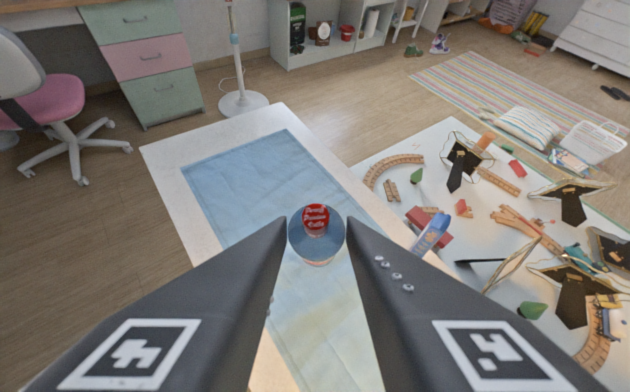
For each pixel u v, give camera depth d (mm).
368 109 2084
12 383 903
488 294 652
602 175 1856
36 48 1514
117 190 1414
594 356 574
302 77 2285
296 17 2202
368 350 360
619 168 1922
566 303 617
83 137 1490
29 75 979
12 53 908
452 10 3343
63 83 1290
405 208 792
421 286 80
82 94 1278
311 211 133
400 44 2889
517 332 60
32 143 1558
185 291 76
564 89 2598
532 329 61
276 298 391
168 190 491
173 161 535
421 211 693
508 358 52
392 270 90
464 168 856
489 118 2131
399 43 2903
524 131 1959
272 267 115
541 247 751
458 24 3435
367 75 2409
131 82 1452
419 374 51
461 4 3235
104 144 1481
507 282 676
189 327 61
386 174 870
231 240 440
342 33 2483
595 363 571
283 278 409
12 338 979
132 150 1571
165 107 1658
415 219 676
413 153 946
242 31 2190
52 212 1302
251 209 481
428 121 2060
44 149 1538
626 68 2740
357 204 510
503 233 769
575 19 2871
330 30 2362
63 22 1150
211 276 86
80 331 1012
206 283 81
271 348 352
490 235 760
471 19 3600
